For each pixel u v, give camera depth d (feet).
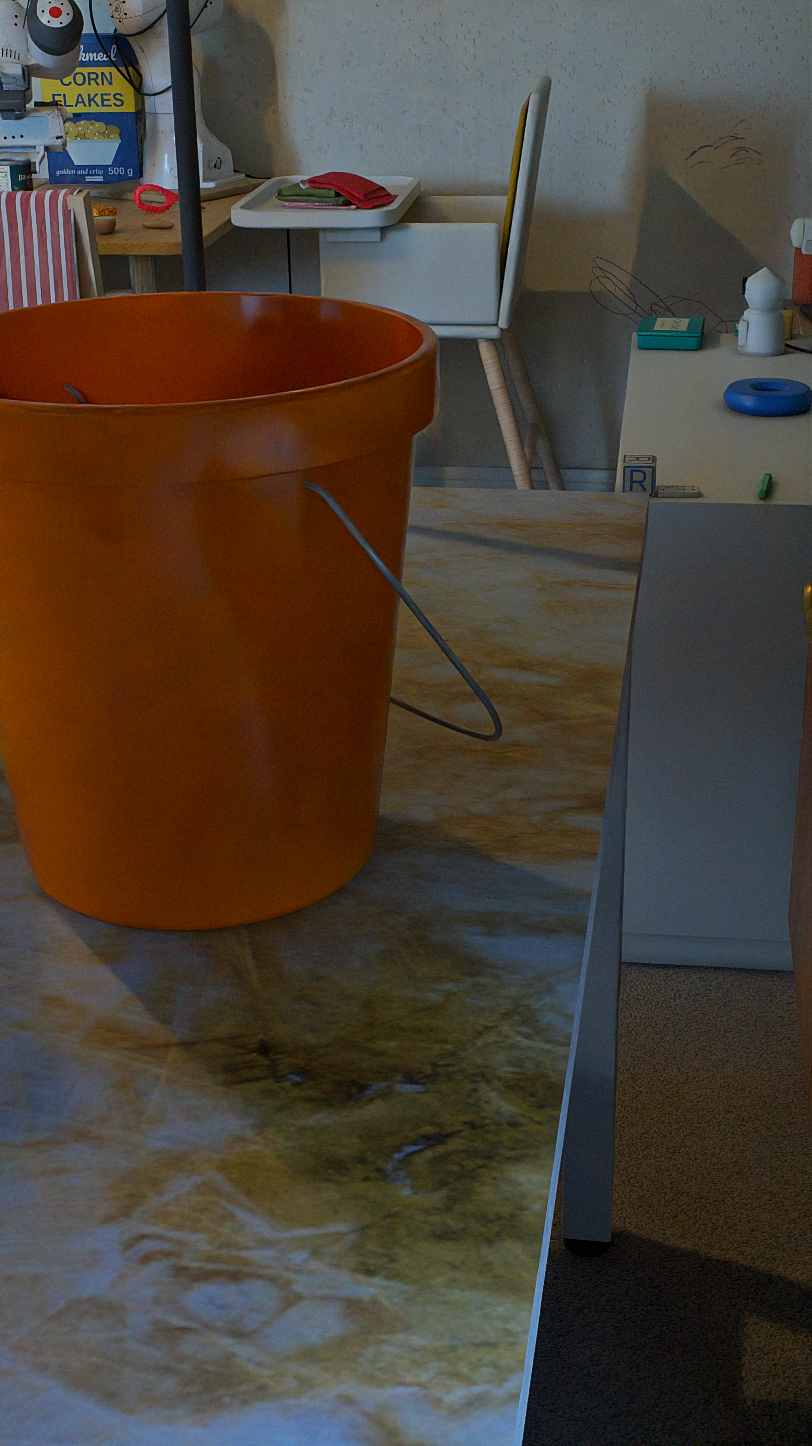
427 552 4.787
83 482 2.580
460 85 12.330
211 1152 2.484
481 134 12.437
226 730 2.826
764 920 7.586
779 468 7.314
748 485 7.108
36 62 11.134
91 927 3.043
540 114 10.478
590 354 12.928
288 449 2.610
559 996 2.823
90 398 3.300
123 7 11.335
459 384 13.142
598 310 12.799
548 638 4.207
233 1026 2.764
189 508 2.634
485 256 10.757
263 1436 2.019
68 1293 2.235
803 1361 5.645
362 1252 2.293
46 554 2.699
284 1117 2.553
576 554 4.749
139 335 3.304
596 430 13.138
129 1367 2.119
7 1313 2.205
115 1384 2.095
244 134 12.652
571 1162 5.958
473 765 3.591
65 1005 2.826
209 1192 2.406
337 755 2.970
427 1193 2.396
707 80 12.105
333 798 3.004
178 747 2.828
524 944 2.967
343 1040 2.724
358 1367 2.112
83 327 3.263
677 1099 6.895
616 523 4.982
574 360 12.960
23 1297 2.230
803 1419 5.429
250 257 12.985
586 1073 5.813
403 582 4.576
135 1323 2.185
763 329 9.083
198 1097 2.600
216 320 3.306
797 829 6.890
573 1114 5.883
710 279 12.611
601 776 3.535
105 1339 2.161
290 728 2.873
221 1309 2.204
